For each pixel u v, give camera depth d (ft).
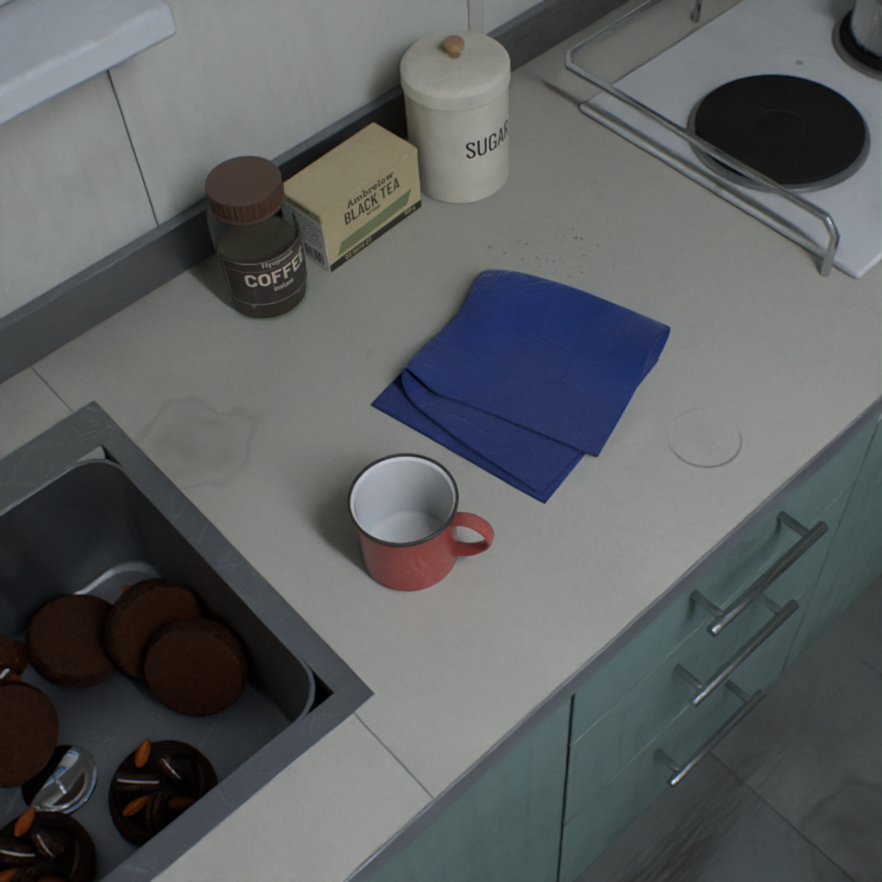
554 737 3.547
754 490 3.370
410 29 4.136
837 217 3.967
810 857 5.594
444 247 4.020
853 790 5.777
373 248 4.032
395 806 2.865
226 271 3.704
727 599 4.034
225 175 3.559
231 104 3.780
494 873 4.009
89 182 3.578
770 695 6.093
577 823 4.432
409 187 4.032
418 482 3.253
